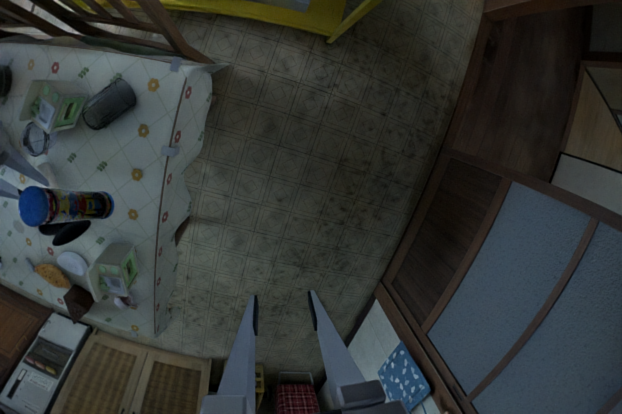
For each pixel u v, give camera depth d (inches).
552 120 56.68
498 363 27.89
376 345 55.91
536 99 53.41
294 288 59.60
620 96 50.15
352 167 51.65
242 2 32.77
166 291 26.45
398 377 42.24
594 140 63.65
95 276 17.30
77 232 18.10
